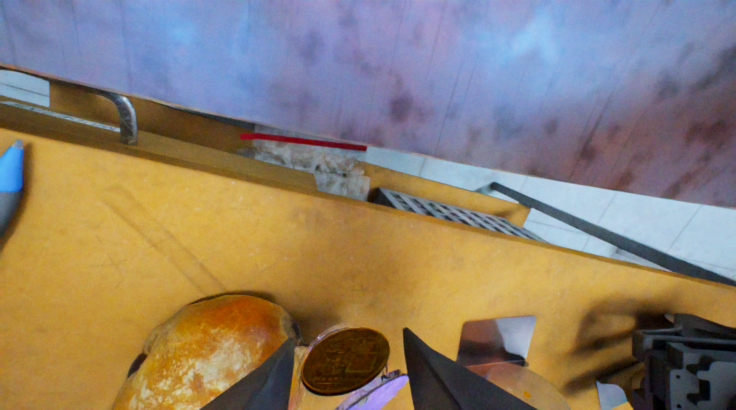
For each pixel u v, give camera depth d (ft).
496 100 0.612
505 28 0.570
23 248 0.565
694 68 0.697
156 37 0.455
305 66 0.509
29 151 0.523
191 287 0.655
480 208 3.257
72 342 0.637
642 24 0.635
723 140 0.784
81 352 0.647
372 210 0.700
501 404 0.284
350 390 0.390
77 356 0.648
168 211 0.594
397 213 0.731
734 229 5.289
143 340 0.669
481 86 0.595
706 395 0.743
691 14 0.652
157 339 0.603
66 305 0.611
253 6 0.468
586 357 1.070
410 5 0.518
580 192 4.370
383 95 0.555
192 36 0.463
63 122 0.846
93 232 0.579
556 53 0.611
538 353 1.010
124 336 0.657
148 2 0.442
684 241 5.164
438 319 0.862
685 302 1.079
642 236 4.936
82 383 0.669
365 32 0.514
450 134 0.613
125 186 0.565
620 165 0.744
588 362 1.080
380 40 0.524
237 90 0.497
